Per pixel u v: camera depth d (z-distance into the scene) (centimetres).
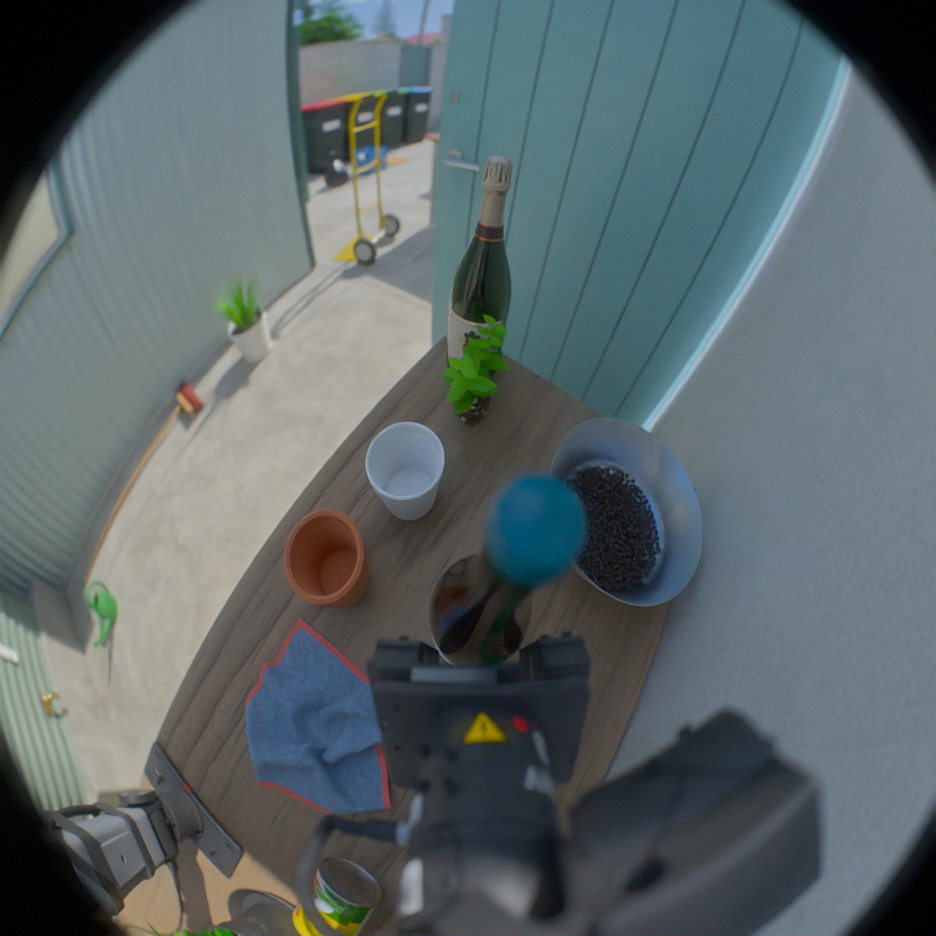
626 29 23.1
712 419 57.3
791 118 17.8
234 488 122.7
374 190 270.3
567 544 9.2
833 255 21.4
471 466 45.9
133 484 111.0
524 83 44.6
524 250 84.2
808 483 23.1
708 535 41.5
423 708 13.2
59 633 49.8
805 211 29.4
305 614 34.8
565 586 40.9
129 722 65.4
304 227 161.7
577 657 15.7
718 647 27.8
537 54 36.7
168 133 39.7
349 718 29.8
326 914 14.8
